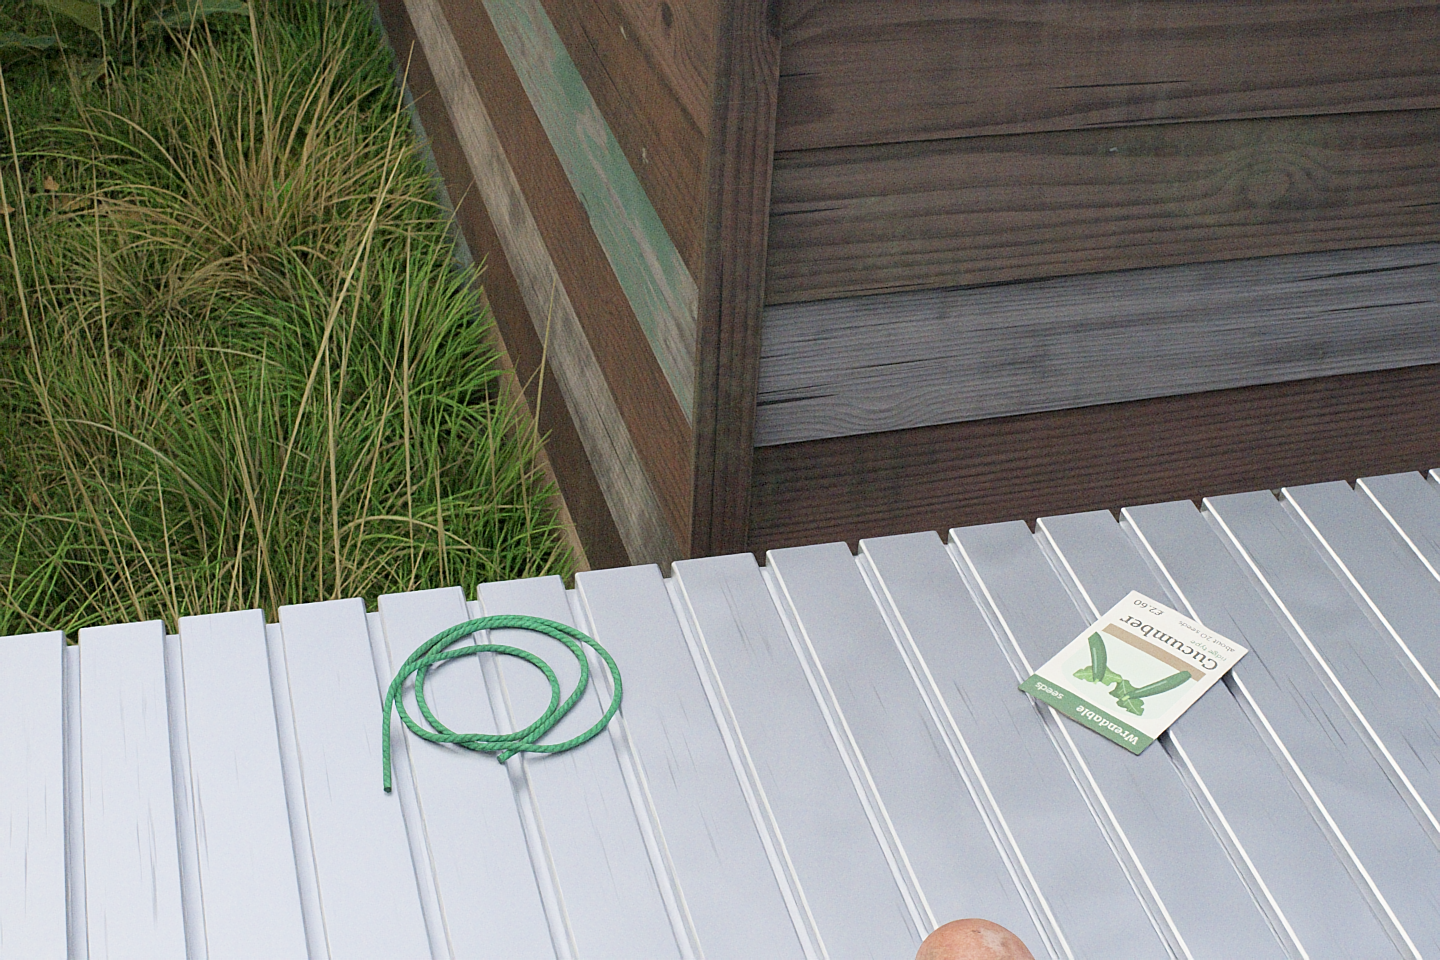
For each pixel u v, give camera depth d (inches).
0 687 42.53
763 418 67.65
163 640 44.22
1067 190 66.09
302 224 120.24
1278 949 38.46
